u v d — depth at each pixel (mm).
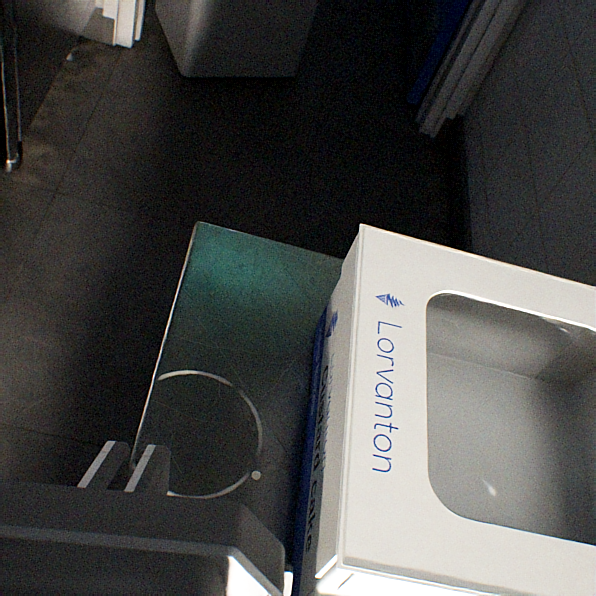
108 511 207
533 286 433
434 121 2178
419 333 386
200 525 205
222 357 466
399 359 372
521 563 320
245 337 480
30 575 182
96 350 1464
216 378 456
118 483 264
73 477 1296
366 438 338
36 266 1548
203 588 185
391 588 310
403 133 2190
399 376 365
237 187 1858
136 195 1749
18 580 180
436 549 313
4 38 1304
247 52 2053
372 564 302
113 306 1539
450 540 318
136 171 1797
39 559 188
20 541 194
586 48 1458
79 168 1752
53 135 1796
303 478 417
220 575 198
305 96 2172
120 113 1910
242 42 2019
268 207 1844
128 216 1702
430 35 2180
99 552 193
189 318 478
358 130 2140
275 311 500
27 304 1486
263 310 498
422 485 331
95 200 1704
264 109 2081
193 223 1743
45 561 188
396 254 418
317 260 540
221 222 1769
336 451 344
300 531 391
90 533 197
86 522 201
